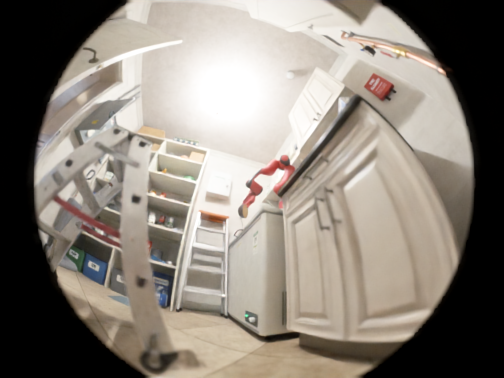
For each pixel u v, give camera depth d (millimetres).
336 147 609
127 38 536
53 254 246
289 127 2303
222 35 1270
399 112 712
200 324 764
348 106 505
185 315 932
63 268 465
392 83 740
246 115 2173
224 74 1684
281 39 1303
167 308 1008
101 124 875
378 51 563
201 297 1401
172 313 882
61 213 680
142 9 713
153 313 274
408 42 226
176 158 1946
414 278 182
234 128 2355
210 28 1183
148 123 2203
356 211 433
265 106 2049
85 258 810
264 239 899
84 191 412
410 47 244
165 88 1764
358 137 479
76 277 520
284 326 600
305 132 1347
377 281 277
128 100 1161
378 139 391
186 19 1039
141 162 482
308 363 267
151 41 695
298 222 760
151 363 145
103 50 379
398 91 697
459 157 297
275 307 661
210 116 2183
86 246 1081
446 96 261
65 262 528
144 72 1507
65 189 792
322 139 651
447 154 377
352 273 367
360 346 235
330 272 451
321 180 657
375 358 156
